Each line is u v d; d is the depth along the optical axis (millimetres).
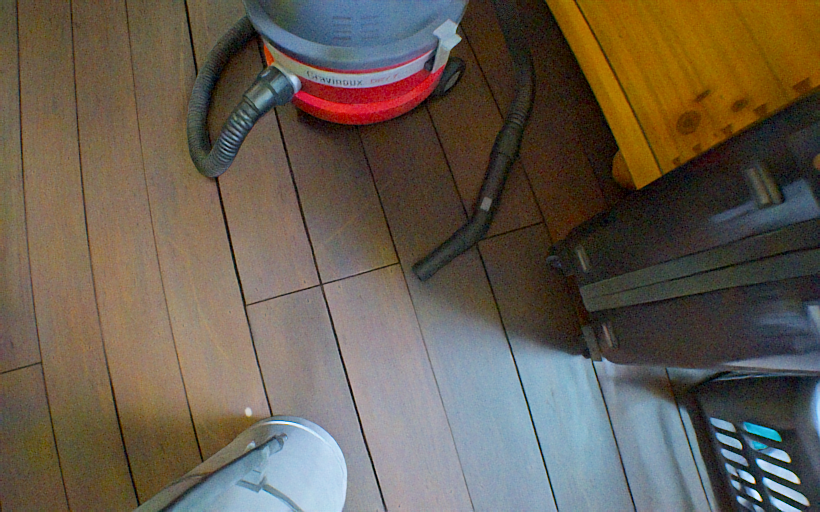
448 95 783
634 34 571
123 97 797
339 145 767
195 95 748
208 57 765
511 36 725
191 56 812
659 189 400
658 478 646
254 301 715
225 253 732
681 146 553
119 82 804
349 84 602
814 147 245
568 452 659
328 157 763
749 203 301
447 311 708
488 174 719
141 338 705
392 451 666
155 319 711
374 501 651
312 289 718
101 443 671
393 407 679
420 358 693
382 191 748
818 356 276
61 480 659
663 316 437
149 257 732
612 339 545
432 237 732
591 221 547
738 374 629
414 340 699
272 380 691
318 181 754
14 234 746
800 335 284
